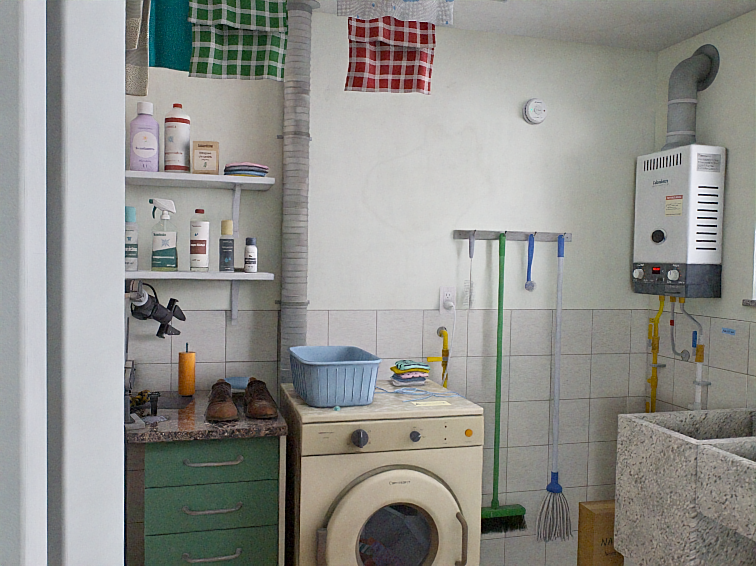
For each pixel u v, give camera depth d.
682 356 2.878
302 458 2.044
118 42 0.293
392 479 2.077
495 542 2.969
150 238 2.529
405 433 2.122
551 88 2.940
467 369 2.896
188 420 2.116
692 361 2.846
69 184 0.267
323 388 2.134
